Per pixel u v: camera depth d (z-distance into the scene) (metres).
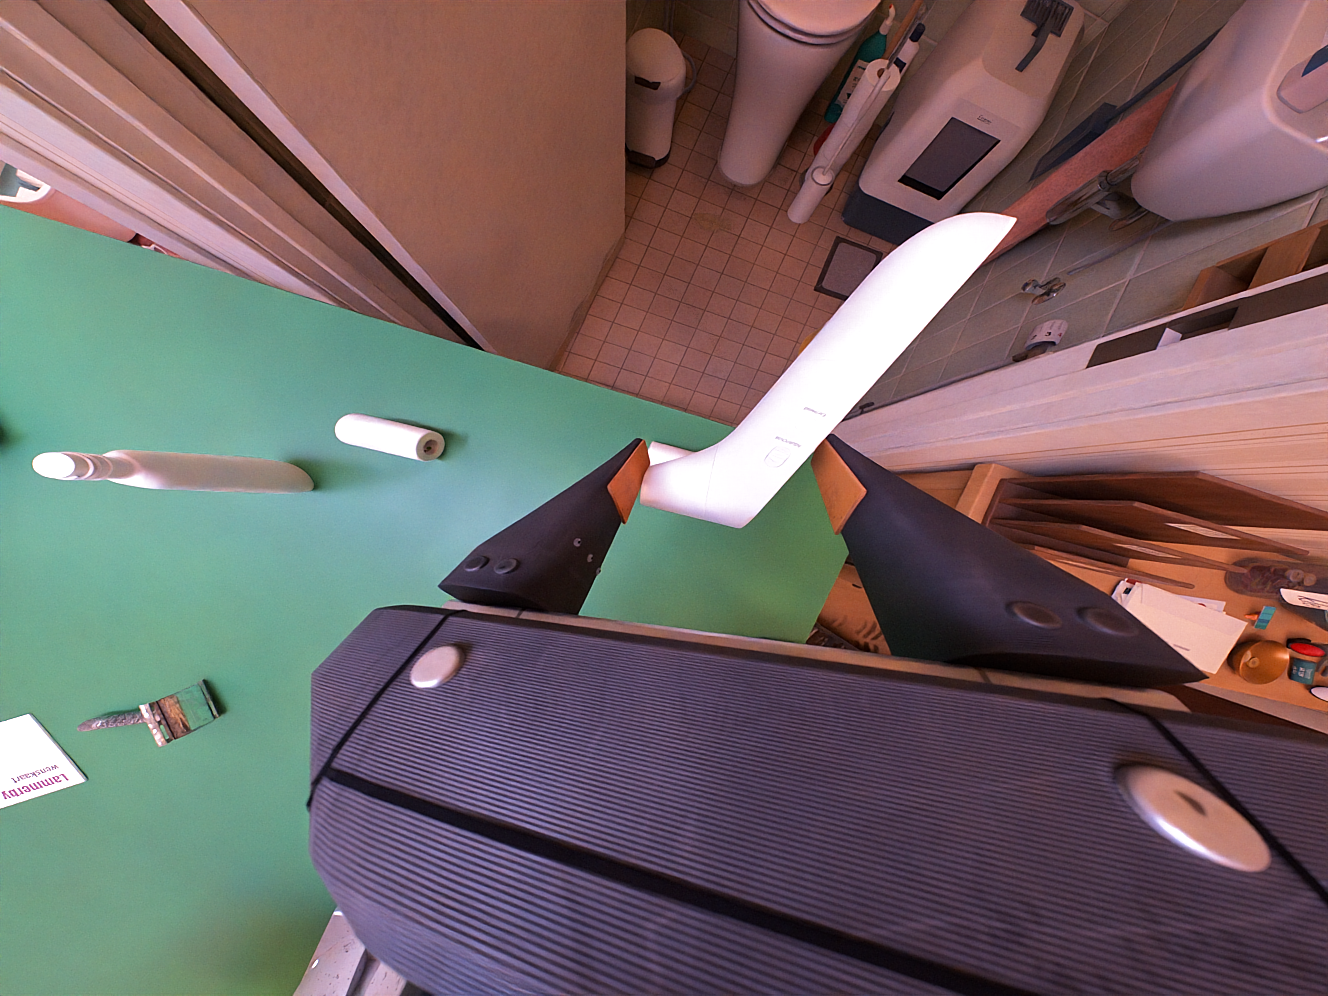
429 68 0.344
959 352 0.836
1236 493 0.266
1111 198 0.571
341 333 0.312
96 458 0.191
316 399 0.313
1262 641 0.437
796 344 1.185
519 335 0.772
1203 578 0.437
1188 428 0.230
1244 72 0.369
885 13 0.921
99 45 0.213
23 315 0.281
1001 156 0.875
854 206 1.100
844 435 0.545
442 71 0.356
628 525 0.360
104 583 0.302
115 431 0.295
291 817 0.338
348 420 0.280
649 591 0.368
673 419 0.357
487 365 0.330
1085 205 0.581
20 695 0.301
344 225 0.431
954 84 0.787
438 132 0.384
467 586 0.053
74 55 0.202
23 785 0.305
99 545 0.300
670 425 0.357
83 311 0.286
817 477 0.103
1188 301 0.422
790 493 0.381
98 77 0.212
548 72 0.481
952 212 1.033
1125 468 0.332
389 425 0.287
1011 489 0.380
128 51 0.222
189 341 0.297
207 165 0.268
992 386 0.343
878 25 0.945
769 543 0.382
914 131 0.869
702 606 0.377
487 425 0.334
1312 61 0.331
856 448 0.516
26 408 0.286
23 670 0.300
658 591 0.369
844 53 0.771
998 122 0.820
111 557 0.302
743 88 0.850
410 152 0.367
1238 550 0.441
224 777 0.327
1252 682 0.442
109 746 0.313
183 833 0.326
